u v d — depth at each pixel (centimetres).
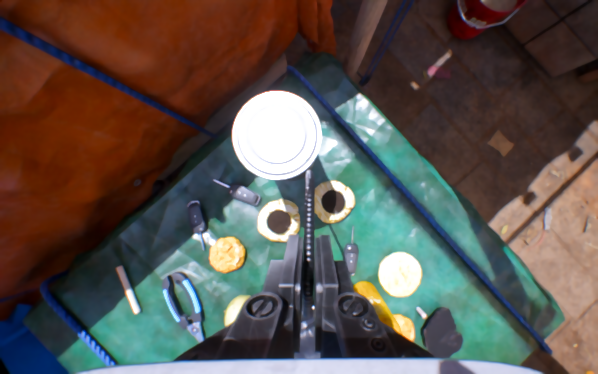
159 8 28.8
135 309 43.9
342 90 47.5
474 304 47.9
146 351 44.7
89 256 45.9
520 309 48.3
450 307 47.6
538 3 112.0
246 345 5.7
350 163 47.3
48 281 45.0
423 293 47.4
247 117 26.8
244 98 73.8
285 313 7.5
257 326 6.3
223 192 46.0
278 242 46.3
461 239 48.1
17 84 24.3
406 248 47.4
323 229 46.8
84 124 33.7
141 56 29.7
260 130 26.9
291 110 27.1
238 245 44.3
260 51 48.3
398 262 45.4
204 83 44.6
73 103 30.4
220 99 53.0
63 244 51.0
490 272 48.2
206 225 45.5
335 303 7.2
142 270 44.9
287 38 53.5
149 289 44.9
